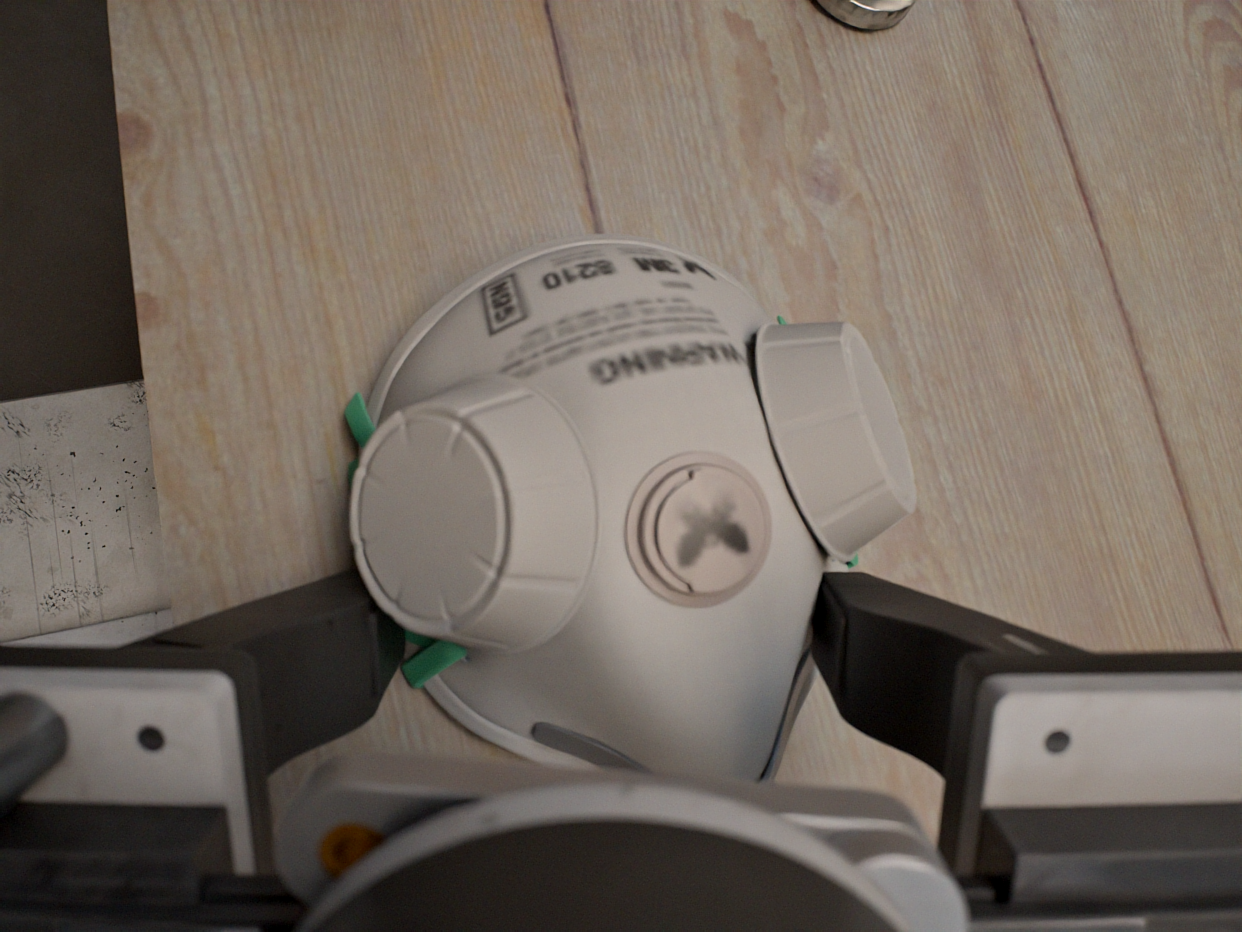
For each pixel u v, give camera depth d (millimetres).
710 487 133
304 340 179
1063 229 232
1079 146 240
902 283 216
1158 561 215
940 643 129
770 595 140
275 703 128
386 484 137
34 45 899
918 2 239
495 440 125
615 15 214
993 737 86
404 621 135
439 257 190
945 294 218
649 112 210
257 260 180
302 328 179
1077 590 208
